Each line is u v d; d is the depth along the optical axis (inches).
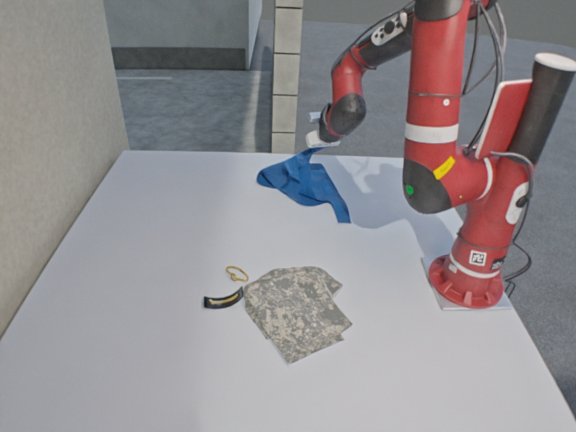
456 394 31.32
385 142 152.78
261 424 28.88
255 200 53.27
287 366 33.10
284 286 38.92
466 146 34.15
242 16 204.23
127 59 215.50
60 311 36.37
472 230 36.57
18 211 38.71
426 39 27.14
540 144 30.00
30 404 28.63
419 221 51.04
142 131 150.65
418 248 46.57
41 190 43.02
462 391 31.55
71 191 50.22
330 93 197.14
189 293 39.28
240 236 46.95
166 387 30.90
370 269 43.30
